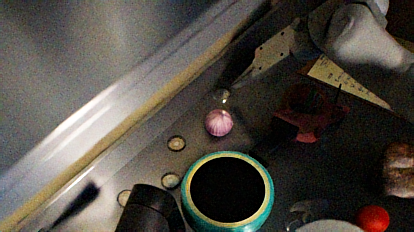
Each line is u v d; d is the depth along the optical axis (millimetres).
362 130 786
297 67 695
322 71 852
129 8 241
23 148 207
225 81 879
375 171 714
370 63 555
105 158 743
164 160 813
